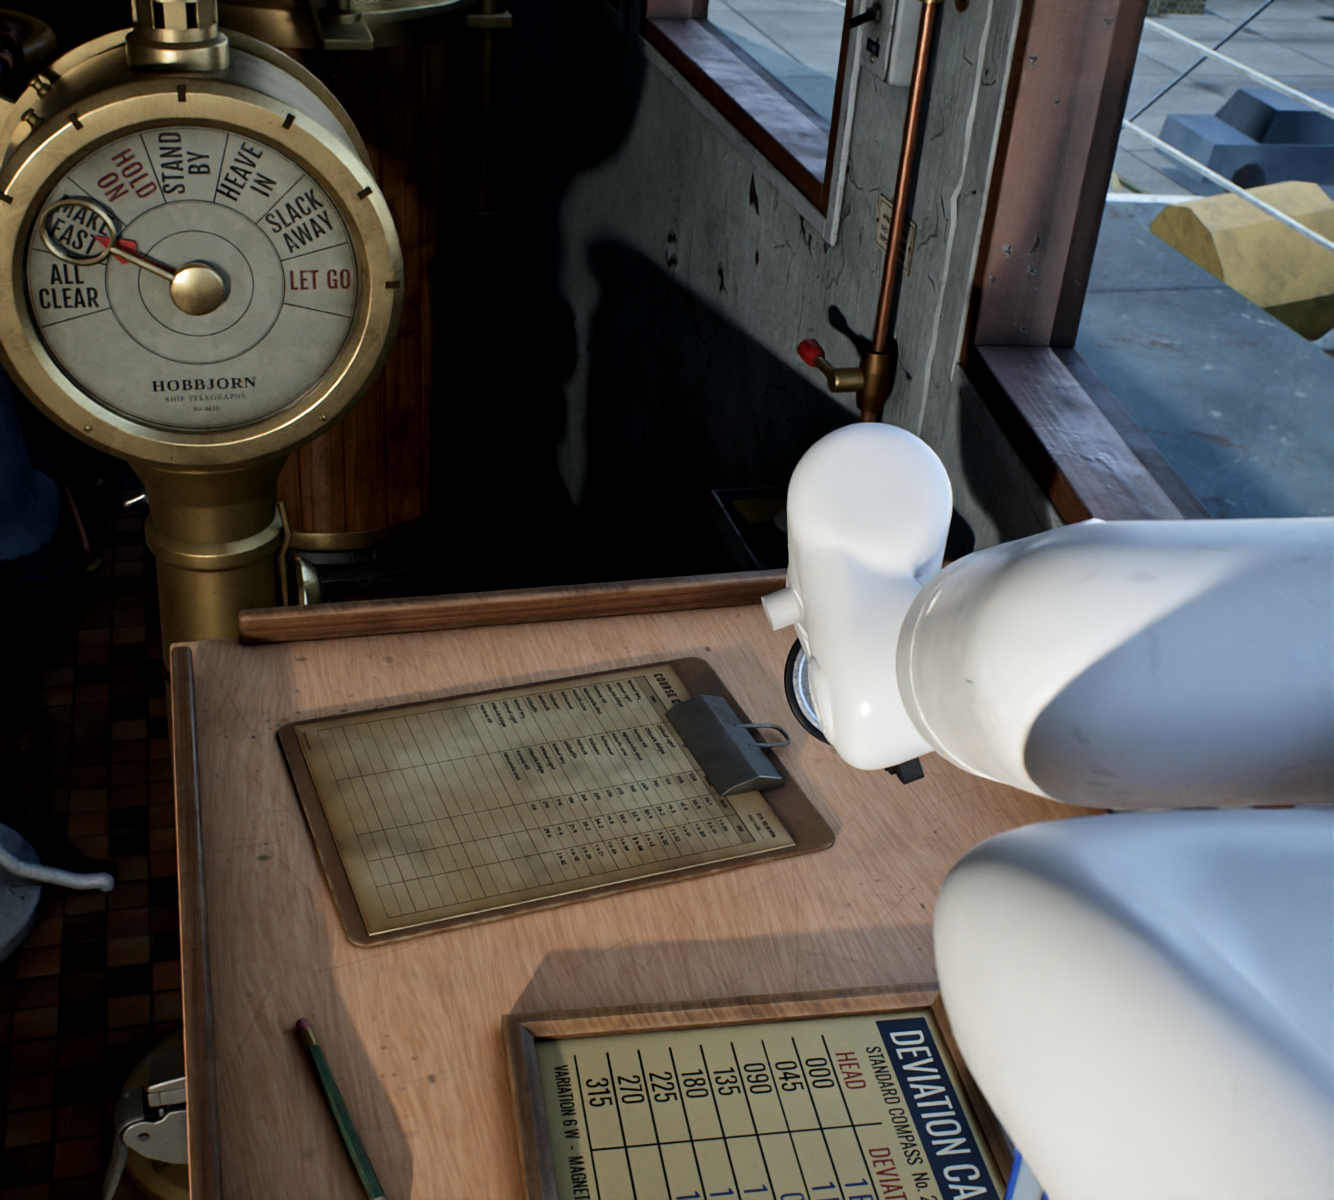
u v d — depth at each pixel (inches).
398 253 54.90
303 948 38.29
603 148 105.89
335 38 90.54
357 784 43.22
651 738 45.86
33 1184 74.36
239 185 52.77
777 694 48.44
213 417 56.61
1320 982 14.50
